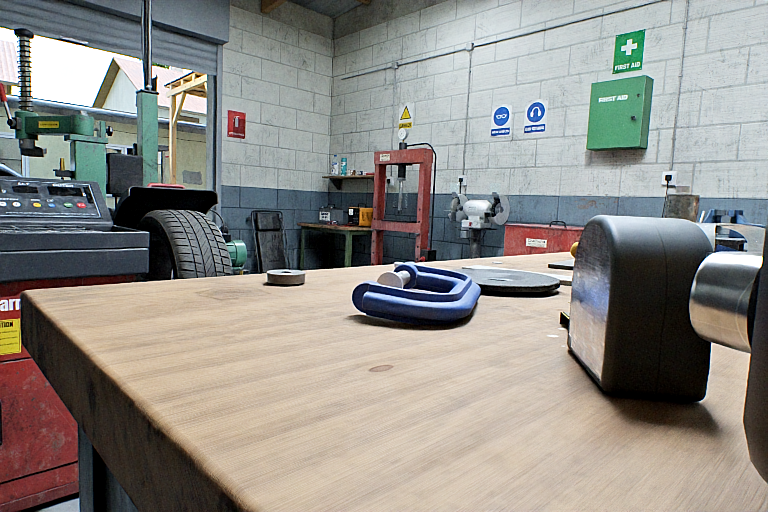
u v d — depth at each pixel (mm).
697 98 3100
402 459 151
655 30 3259
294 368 229
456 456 154
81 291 388
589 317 235
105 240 1522
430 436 167
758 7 2861
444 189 4601
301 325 311
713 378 242
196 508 145
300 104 5496
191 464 148
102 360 229
